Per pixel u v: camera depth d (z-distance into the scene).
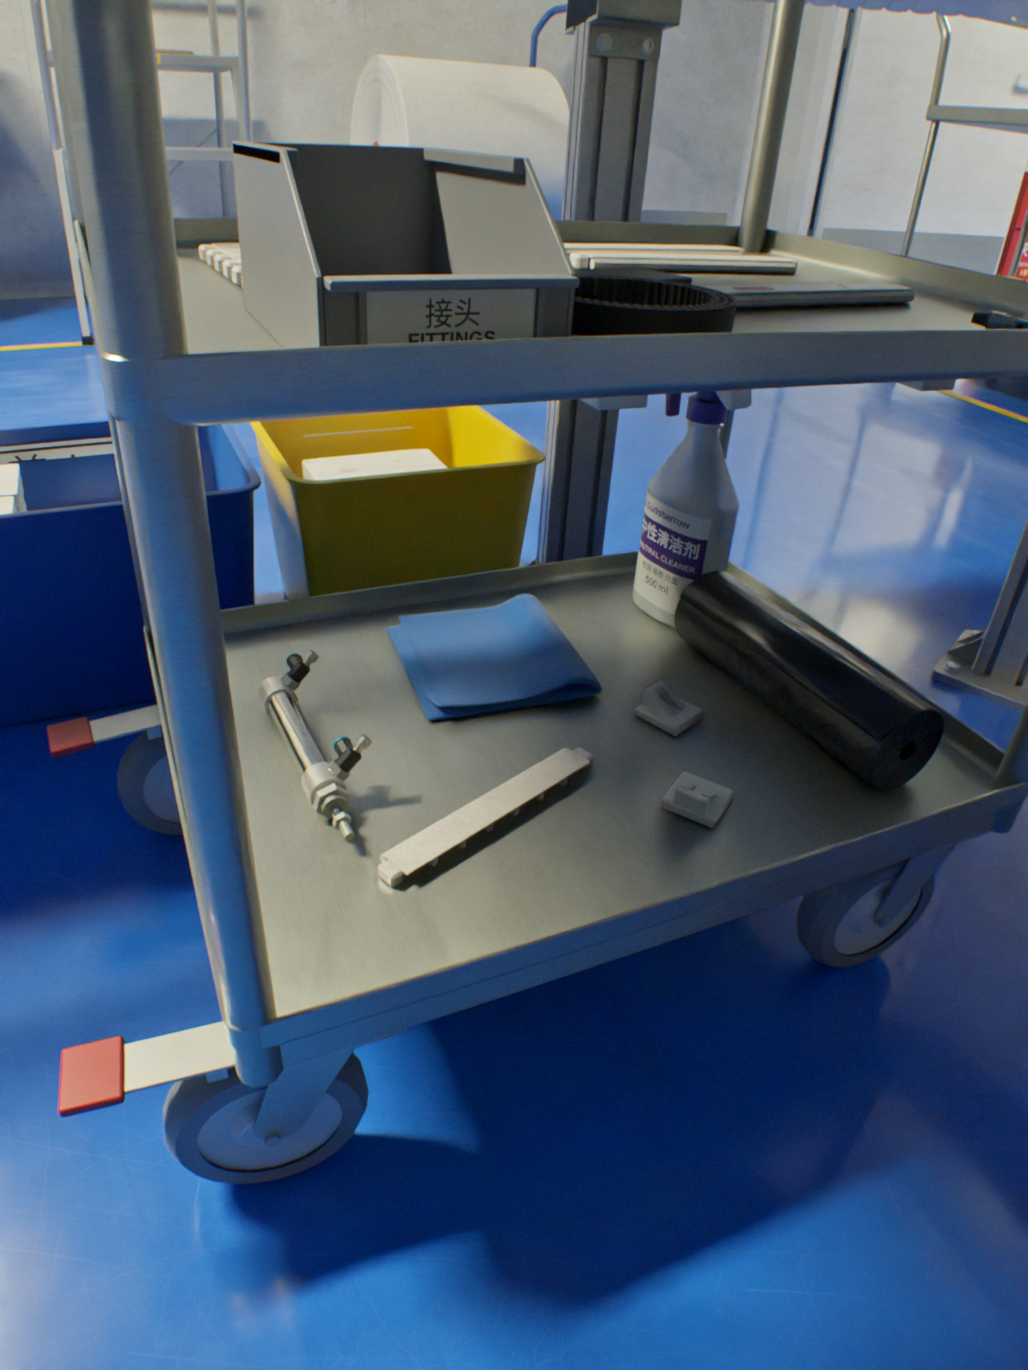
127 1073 0.483
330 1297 0.511
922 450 2.045
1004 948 0.768
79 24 0.218
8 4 2.676
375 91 2.845
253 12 2.956
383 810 0.608
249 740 0.666
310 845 0.575
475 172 0.393
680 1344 0.498
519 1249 0.541
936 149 3.886
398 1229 0.547
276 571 1.323
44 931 0.730
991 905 0.813
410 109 2.683
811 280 0.656
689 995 0.713
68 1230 0.531
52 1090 0.610
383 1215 0.554
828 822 0.621
